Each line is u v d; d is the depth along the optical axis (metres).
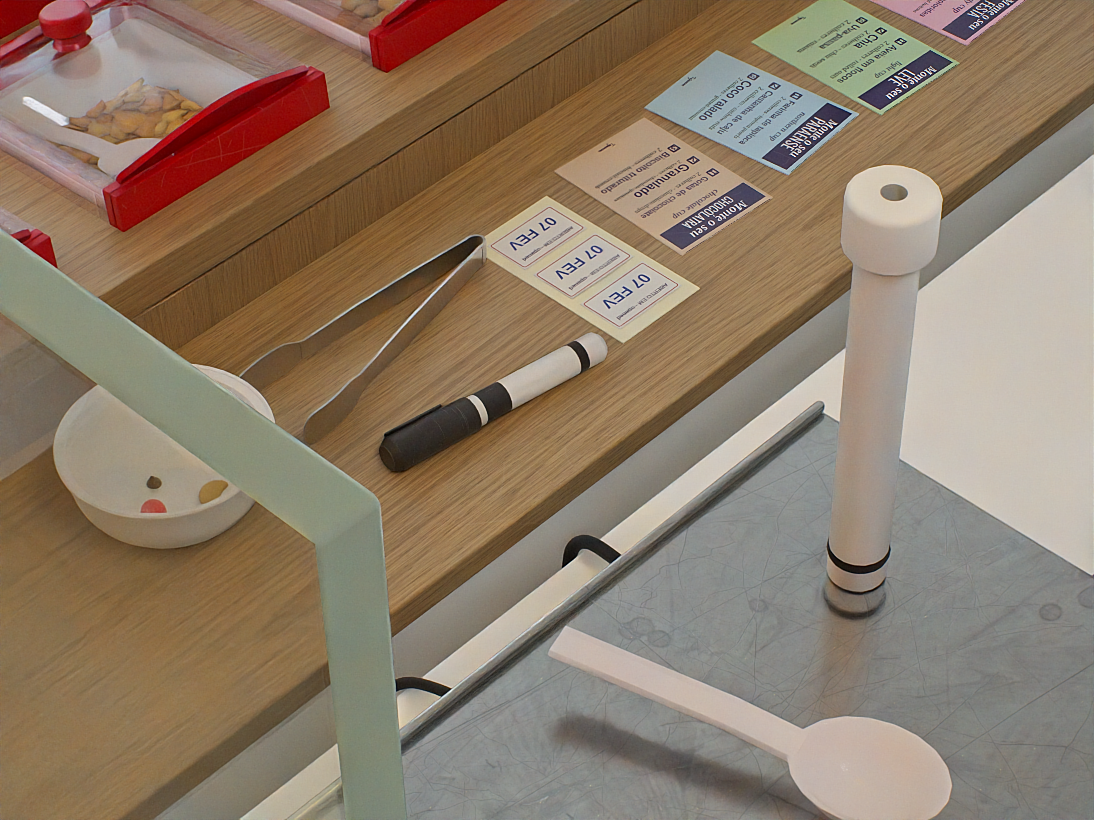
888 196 0.740
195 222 1.373
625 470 1.361
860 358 0.768
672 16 1.595
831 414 1.062
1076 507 1.021
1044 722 0.796
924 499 0.866
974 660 0.814
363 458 1.332
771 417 1.061
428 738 0.795
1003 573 0.841
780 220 1.466
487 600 1.320
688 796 0.777
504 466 1.326
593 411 1.354
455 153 1.497
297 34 1.511
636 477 1.374
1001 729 0.794
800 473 0.876
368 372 1.360
